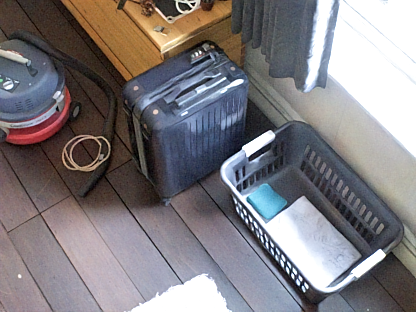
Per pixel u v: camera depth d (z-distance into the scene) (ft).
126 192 7.489
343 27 6.524
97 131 7.963
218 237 7.191
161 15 6.559
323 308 6.742
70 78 8.432
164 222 7.281
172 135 6.161
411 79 6.139
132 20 6.625
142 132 6.230
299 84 6.316
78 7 8.436
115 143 7.868
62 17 9.067
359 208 6.919
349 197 7.323
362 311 6.727
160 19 6.528
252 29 6.647
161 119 5.983
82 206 7.372
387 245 6.671
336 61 6.260
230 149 7.224
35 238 7.131
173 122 6.018
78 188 7.504
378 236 6.840
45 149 7.800
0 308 6.657
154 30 6.439
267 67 7.555
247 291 6.838
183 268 6.973
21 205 7.362
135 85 6.191
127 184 7.549
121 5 6.297
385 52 6.273
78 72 8.494
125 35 7.292
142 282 6.872
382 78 6.153
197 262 7.016
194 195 7.486
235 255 7.072
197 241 7.159
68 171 7.631
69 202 7.397
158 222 7.279
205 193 7.502
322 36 5.799
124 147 7.838
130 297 6.772
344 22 6.559
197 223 7.283
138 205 7.396
